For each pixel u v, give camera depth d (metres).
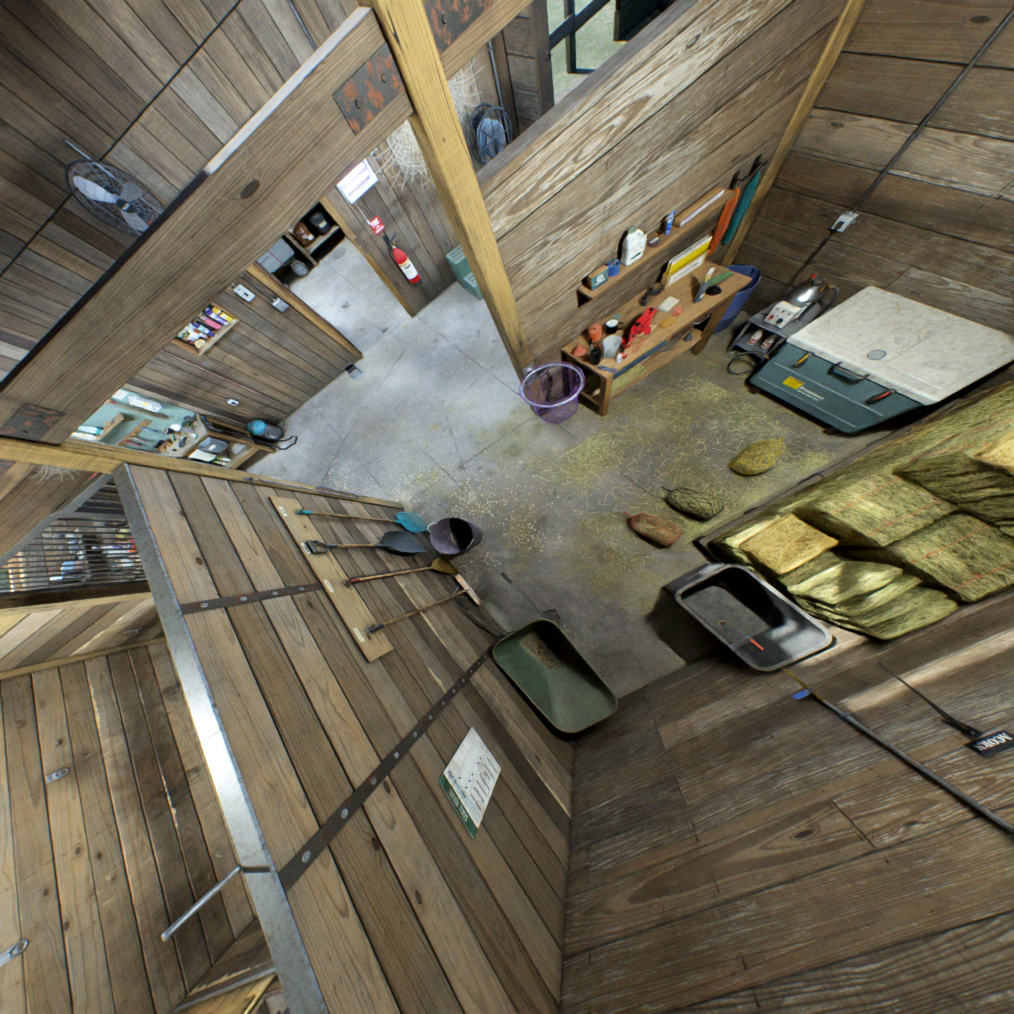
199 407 3.823
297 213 1.028
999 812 0.878
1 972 1.704
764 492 2.549
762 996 0.808
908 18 1.313
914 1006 0.686
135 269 0.952
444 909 0.988
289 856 0.841
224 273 1.064
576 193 1.442
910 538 1.643
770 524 2.007
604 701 2.081
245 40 1.970
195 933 2.192
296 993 0.714
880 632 1.574
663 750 1.772
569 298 2.018
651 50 1.127
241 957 2.060
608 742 2.105
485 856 1.206
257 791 0.896
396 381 4.082
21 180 1.993
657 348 2.359
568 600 2.856
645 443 2.929
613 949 1.064
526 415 3.382
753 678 1.916
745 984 0.841
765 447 2.418
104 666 2.911
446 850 1.125
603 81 1.141
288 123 0.862
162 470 1.566
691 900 1.071
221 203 0.926
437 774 1.332
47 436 1.213
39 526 1.632
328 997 0.713
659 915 1.081
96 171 2.100
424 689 1.660
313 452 4.294
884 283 2.032
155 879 2.246
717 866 1.121
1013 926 0.709
